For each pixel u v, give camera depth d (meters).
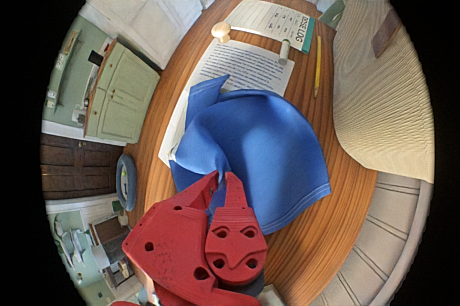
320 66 0.143
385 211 0.071
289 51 0.155
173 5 0.713
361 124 0.075
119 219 1.179
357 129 0.084
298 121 0.122
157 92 1.216
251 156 0.128
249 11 0.168
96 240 0.510
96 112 0.486
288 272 0.136
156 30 0.759
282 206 0.131
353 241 0.112
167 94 1.171
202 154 0.113
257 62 0.164
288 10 0.152
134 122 1.052
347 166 0.129
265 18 0.160
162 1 0.553
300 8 0.913
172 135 0.178
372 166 0.089
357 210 0.117
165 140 0.188
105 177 1.020
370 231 0.093
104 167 0.984
